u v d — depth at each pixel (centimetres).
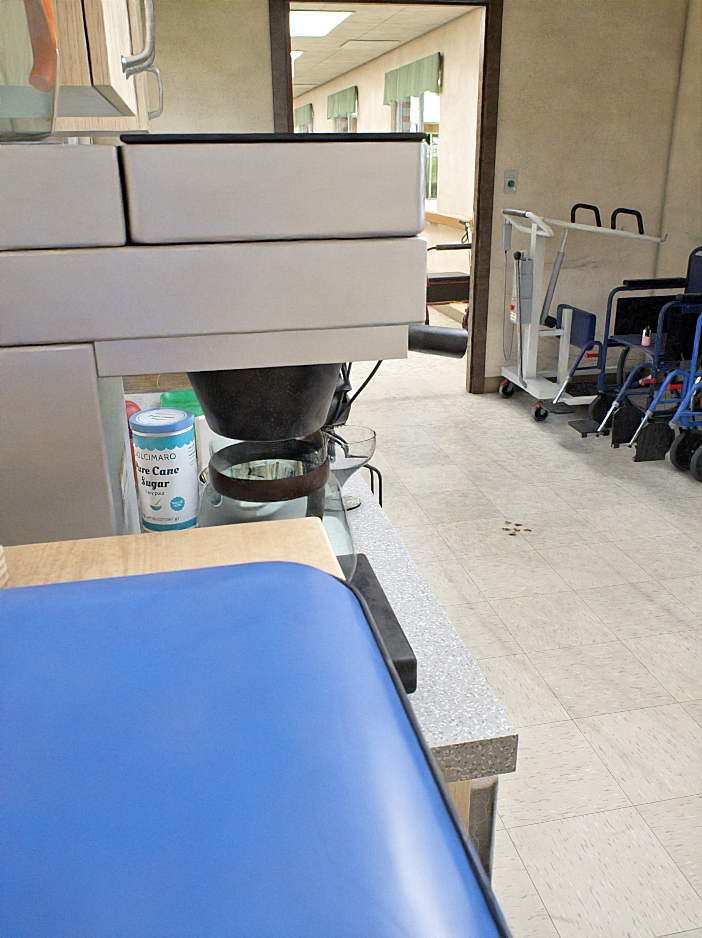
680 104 451.0
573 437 414.7
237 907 20.1
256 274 54.8
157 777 24.5
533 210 459.6
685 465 368.8
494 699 71.8
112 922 19.9
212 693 28.1
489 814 73.3
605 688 219.8
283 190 53.2
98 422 56.2
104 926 19.8
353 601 35.8
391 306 57.6
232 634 31.5
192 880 20.9
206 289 54.5
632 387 419.9
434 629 82.5
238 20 395.1
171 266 53.5
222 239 53.7
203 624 32.2
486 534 309.9
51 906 20.4
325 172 53.4
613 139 454.6
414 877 21.1
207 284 54.4
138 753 25.5
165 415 102.1
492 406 467.4
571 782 187.1
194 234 53.1
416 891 20.7
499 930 21.1
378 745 25.9
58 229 51.3
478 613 256.5
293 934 19.3
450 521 321.2
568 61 434.4
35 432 55.5
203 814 23.0
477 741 66.8
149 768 24.8
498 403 472.9
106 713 27.4
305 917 19.7
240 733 26.1
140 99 200.5
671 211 467.7
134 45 196.1
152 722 26.9
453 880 21.2
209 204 52.6
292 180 53.1
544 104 439.9
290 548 49.2
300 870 21.0
